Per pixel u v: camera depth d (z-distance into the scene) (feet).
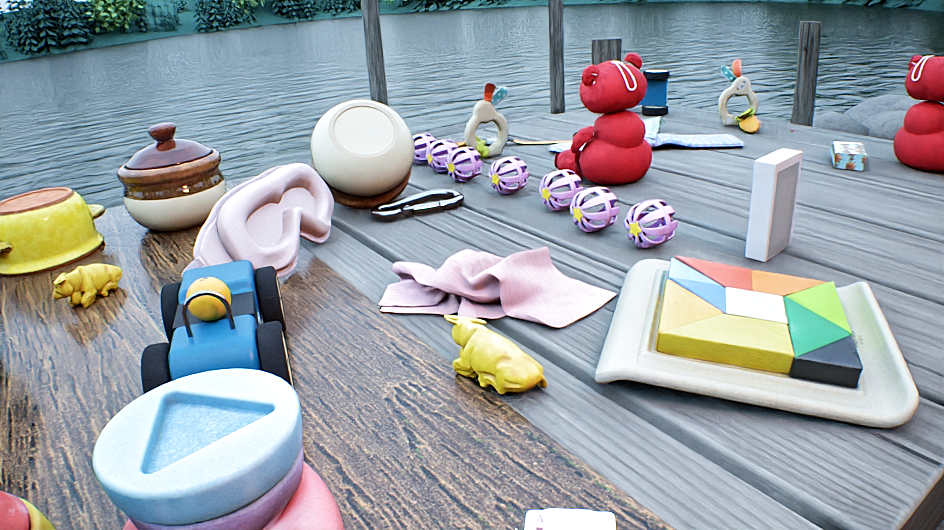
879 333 1.253
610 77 2.375
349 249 2.093
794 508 0.958
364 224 2.312
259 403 0.926
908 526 0.899
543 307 1.580
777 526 0.894
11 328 1.664
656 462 1.054
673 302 1.353
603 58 6.460
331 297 1.734
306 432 1.182
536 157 3.092
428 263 1.931
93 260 2.137
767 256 1.768
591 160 2.503
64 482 1.062
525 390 1.232
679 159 2.901
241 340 1.189
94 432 1.203
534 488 1.008
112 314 1.715
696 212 2.211
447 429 1.168
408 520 0.960
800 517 0.905
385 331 1.535
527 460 1.073
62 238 2.096
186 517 0.766
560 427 1.165
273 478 0.829
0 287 1.958
